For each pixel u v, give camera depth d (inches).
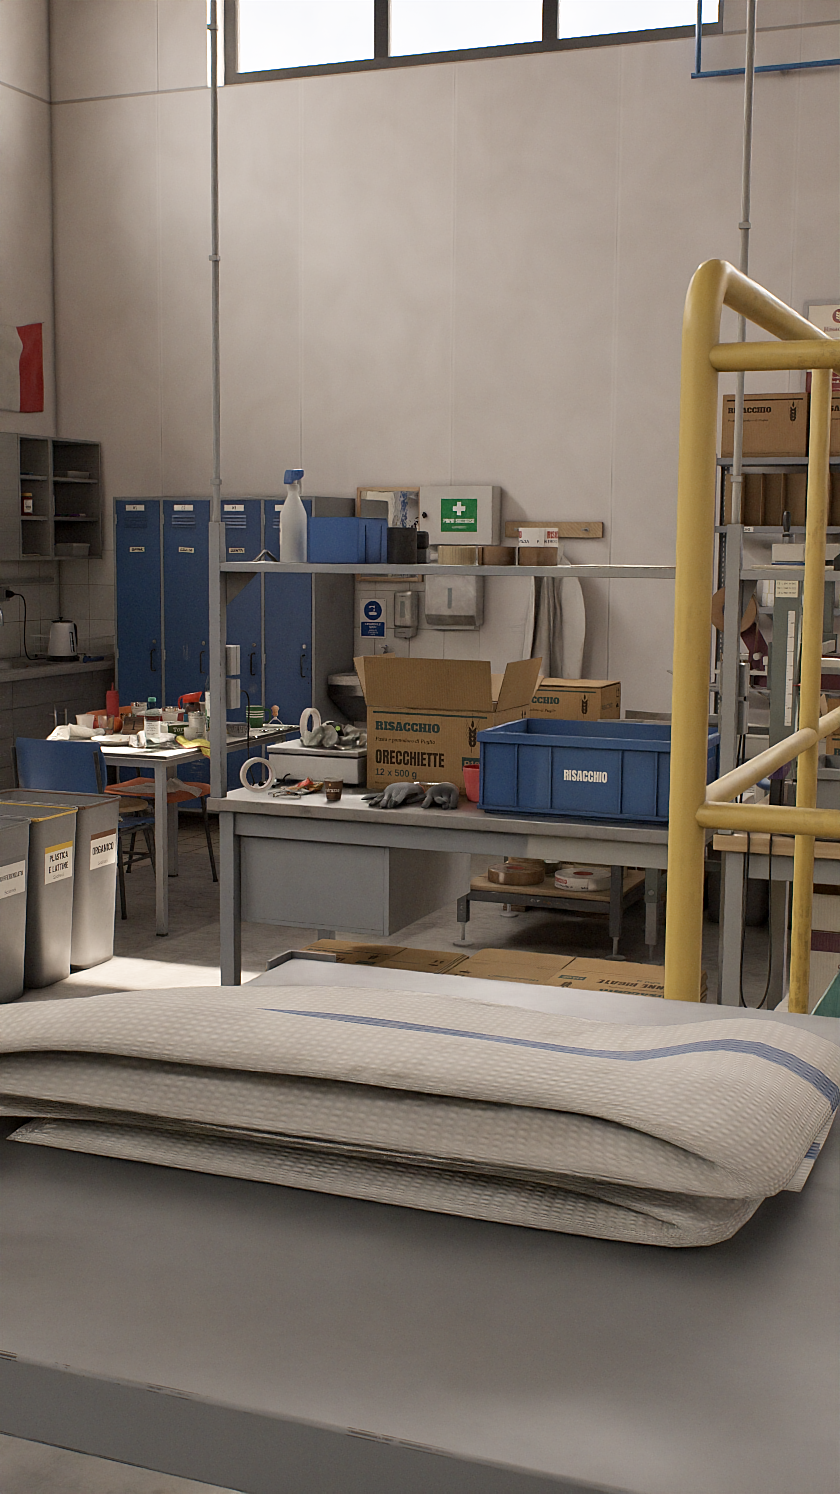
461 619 350.22
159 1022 31.08
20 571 376.78
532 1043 34.74
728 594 165.25
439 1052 29.77
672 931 63.41
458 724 191.85
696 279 61.22
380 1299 26.09
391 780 196.05
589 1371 23.89
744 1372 23.89
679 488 61.69
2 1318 25.36
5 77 362.19
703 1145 27.12
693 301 60.76
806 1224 29.09
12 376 368.99
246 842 190.67
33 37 370.59
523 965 198.17
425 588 351.81
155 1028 30.86
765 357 59.89
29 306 374.56
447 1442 21.98
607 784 174.73
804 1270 27.25
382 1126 28.98
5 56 361.80
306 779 195.32
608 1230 28.27
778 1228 28.91
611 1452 21.77
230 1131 30.91
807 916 89.44
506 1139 28.26
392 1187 29.89
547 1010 42.18
